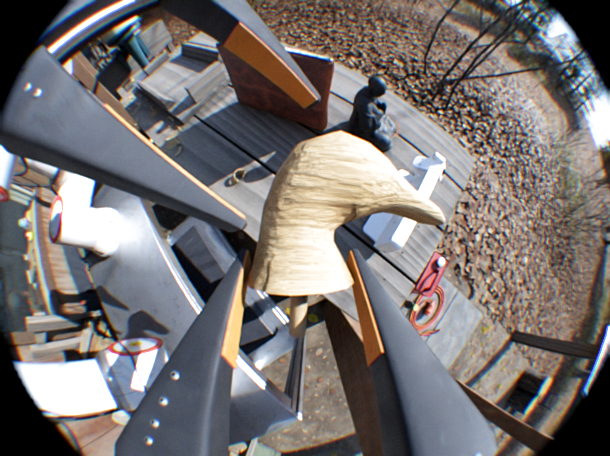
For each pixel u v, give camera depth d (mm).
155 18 2386
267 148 383
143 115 417
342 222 108
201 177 374
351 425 917
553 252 1317
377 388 62
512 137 1476
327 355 1034
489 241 1221
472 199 1315
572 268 1174
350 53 1747
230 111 404
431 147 386
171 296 393
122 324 371
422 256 344
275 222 96
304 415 943
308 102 104
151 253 411
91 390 91
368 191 98
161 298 391
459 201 1320
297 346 789
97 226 340
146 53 611
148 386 181
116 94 664
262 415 338
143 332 371
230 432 320
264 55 82
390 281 337
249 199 365
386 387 55
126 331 368
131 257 408
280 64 86
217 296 83
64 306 636
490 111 1496
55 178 197
